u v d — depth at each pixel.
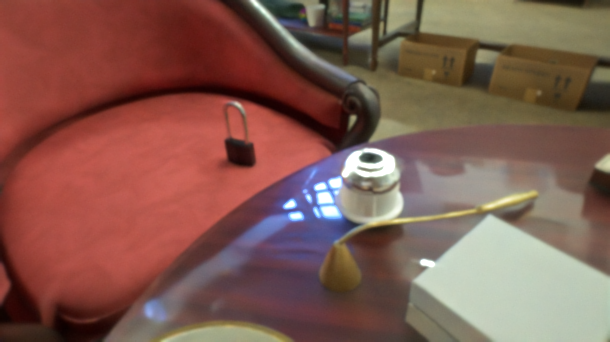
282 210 0.354
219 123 0.746
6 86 0.696
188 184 0.584
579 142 0.417
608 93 1.824
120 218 0.529
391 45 2.619
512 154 0.406
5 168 0.750
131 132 0.736
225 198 0.556
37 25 0.732
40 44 0.742
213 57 0.858
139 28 0.837
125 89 0.878
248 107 0.810
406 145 0.434
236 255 0.311
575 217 0.323
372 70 2.237
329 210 0.350
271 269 0.297
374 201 0.309
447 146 0.427
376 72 2.227
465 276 0.229
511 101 1.817
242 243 0.322
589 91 1.854
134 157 0.657
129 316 0.274
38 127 0.766
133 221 0.523
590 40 2.456
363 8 2.470
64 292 0.445
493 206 0.321
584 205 0.335
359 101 0.638
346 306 0.266
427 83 2.052
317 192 0.373
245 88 0.856
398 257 0.299
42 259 0.481
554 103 1.724
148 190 0.577
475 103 1.823
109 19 0.808
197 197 0.559
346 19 2.170
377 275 0.286
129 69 0.864
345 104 0.660
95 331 0.450
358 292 0.275
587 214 0.325
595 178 0.352
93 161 0.657
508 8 3.244
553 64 1.654
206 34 0.837
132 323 0.265
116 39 0.829
